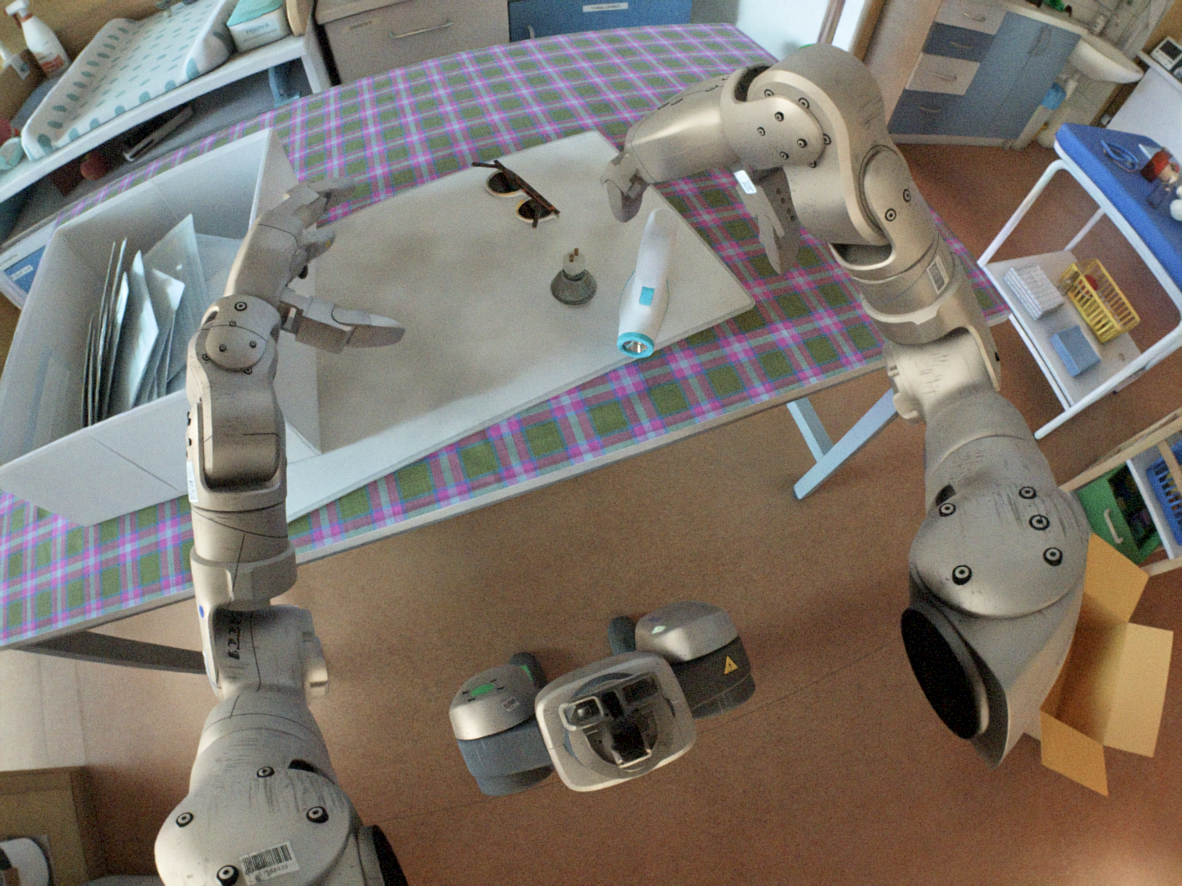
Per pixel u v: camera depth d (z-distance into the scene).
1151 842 0.812
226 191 0.522
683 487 1.338
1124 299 1.310
